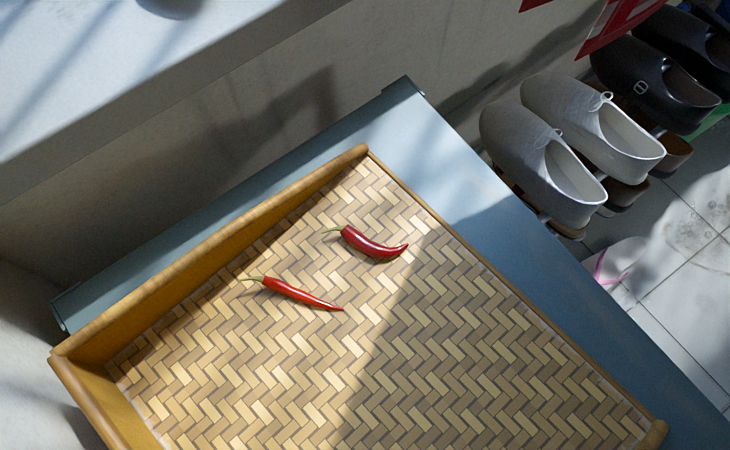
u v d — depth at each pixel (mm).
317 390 427
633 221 1384
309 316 448
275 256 466
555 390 425
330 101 628
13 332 418
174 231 480
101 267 604
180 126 496
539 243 473
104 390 399
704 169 1434
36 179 368
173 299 439
